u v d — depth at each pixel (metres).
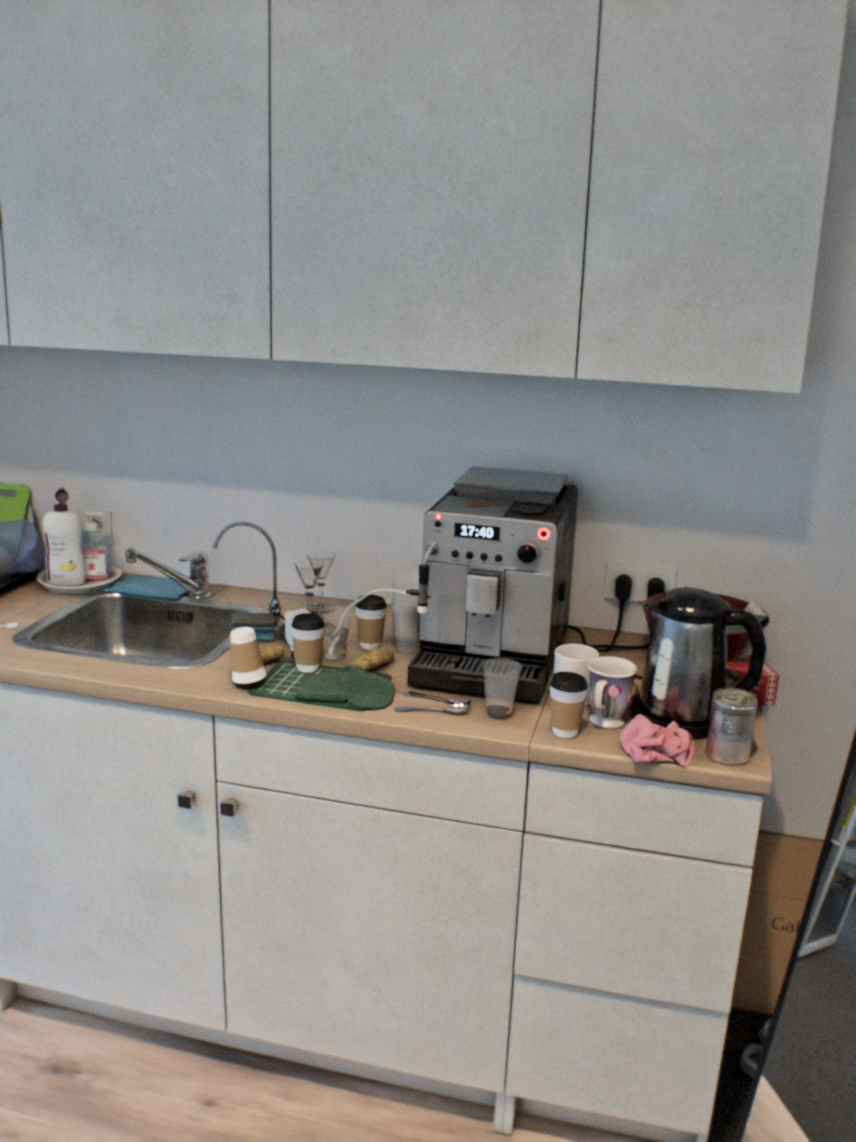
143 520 2.546
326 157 1.879
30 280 2.098
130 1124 2.053
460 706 1.892
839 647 2.207
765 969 2.409
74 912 2.157
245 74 1.873
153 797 2.016
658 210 1.765
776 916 2.381
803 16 1.625
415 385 2.278
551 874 1.832
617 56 1.711
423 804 1.867
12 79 1.986
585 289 1.832
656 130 1.729
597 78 1.729
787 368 1.785
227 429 2.420
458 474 2.311
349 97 1.839
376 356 1.963
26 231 2.070
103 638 2.441
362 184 1.877
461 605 1.988
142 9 1.885
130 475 2.520
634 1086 1.929
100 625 2.431
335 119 1.856
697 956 1.806
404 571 2.410
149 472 2.504
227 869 2.021
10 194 2.056
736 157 1.710
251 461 2.428
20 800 2.106
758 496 2.161
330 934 2.003
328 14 1.807
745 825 1.723
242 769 1.944
